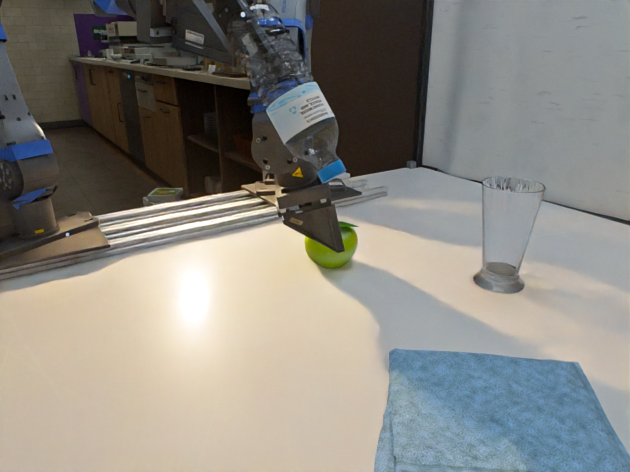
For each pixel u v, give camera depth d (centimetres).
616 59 85.9
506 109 107.6
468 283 68.1
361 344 54.5
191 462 39.2
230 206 94.1
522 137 105.7
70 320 59.4
